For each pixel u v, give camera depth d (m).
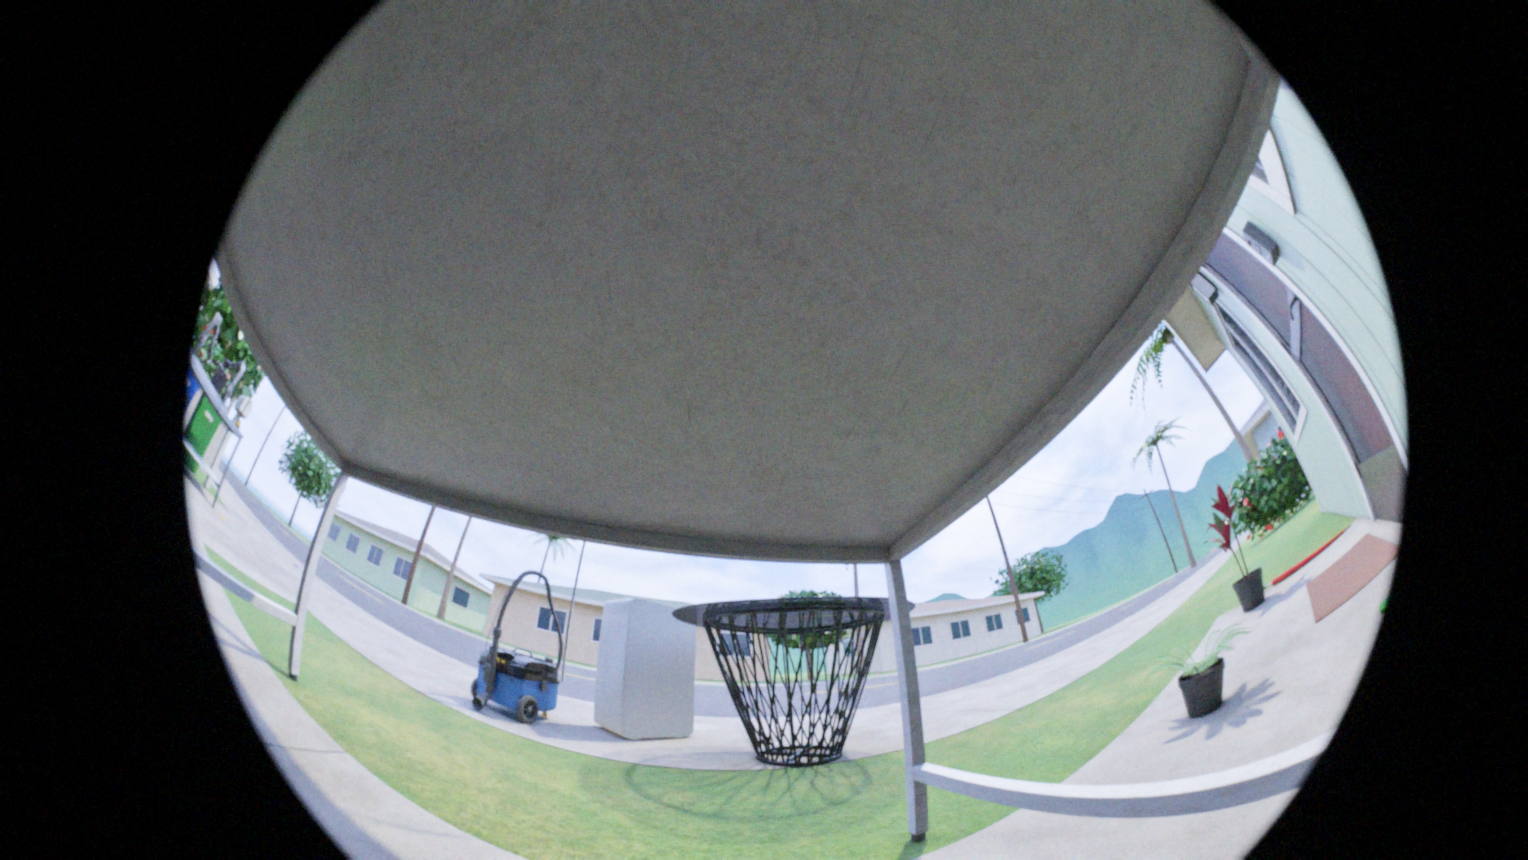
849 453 0.504
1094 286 0.266
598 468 0.515
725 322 0.320
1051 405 0.414
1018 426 0.466
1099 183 0.174
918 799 0.458
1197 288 1.060
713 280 0.282
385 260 0.164
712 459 0.504
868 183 0.215
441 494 0.591
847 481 0.569
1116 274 0.247
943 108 0.158
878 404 0.422
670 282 0.279
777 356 0.357
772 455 0.501
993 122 0.159
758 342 0.341
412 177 0.116
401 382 0.308
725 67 0.136
